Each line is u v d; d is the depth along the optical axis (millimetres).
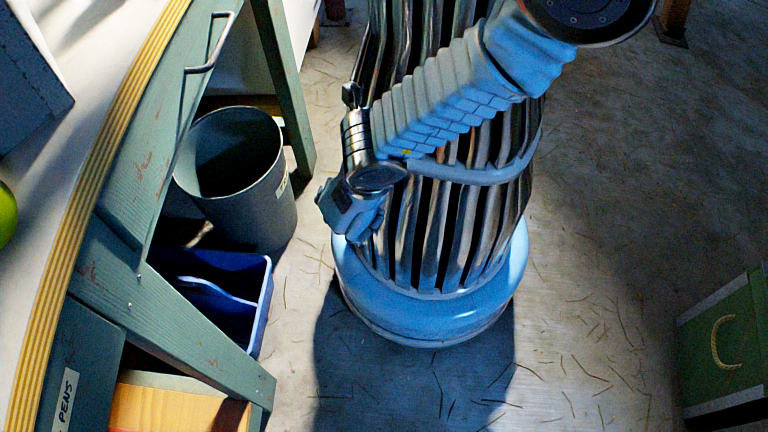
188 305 667
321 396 1191
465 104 357
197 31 550
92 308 439
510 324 1247
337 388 1198
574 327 1243
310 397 1191
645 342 1226
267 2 804
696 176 1409
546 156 1423
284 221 1229
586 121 1474
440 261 892
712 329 1055
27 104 343
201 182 1178
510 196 725
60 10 441
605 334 1235
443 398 1187
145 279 539
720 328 1020
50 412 365
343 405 1184
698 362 1110
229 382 861
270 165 1262
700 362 1100
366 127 454
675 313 1252
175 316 628
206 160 1163
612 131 1462
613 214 1356
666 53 1614
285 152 1434
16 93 326
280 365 1218
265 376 1095
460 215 729
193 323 689
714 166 1426
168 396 991
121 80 386
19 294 316
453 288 972
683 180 1402
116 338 473
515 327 1244
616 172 1407
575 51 283
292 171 1409
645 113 1495
